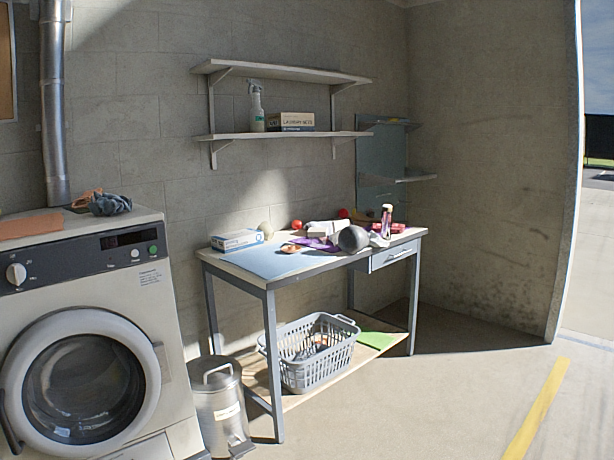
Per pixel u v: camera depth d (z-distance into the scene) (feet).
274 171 6.913
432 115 9.082
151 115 5.181
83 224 2.999
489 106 7.917
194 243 6.007
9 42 3.556
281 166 7.007
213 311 6.166
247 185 6.555
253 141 6.500
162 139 5.367
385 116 8.846
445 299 9.713
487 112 7.986
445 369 7.040
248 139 6.423
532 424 5.102
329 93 7.567
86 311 2.916
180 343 3.704
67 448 2.764
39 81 3.770
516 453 4.570
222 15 5.641
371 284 9.508
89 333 2.909
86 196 3.847
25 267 2.556
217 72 5.482
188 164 5.730
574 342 7.294
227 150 6.175
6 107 3.692
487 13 7.361
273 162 6.867
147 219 3.300
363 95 8.289
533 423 5.120
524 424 5.143
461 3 7.760
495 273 8.527
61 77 3.880
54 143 3.949
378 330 7.661
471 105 8.245
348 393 6.532
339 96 7.777
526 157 7.499
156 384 3.393
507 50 7.261
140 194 5.265
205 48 5.565
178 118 5.484
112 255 3.097
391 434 5.395
